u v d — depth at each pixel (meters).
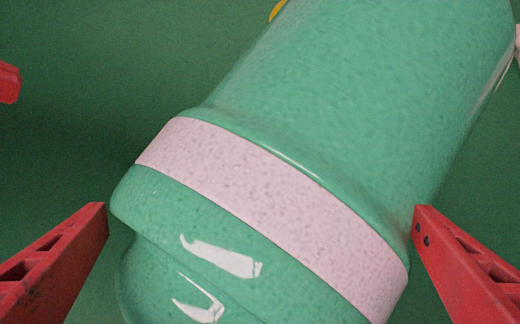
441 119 0.124
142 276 0.113
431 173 0.125
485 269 0.096
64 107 0.554
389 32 0.122
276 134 0.109
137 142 0.523
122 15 0.617
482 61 0.132
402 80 0.119
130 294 0.115
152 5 0.621
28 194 0.504
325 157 0.109
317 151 0.109
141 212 0.107
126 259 0.122
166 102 0.545
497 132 0.487
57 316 0.095
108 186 0.499
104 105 0.551
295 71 0.120
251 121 0.112
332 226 0.103
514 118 0.493
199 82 0.555
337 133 0.112
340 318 0.104
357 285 0.106
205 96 0.544
